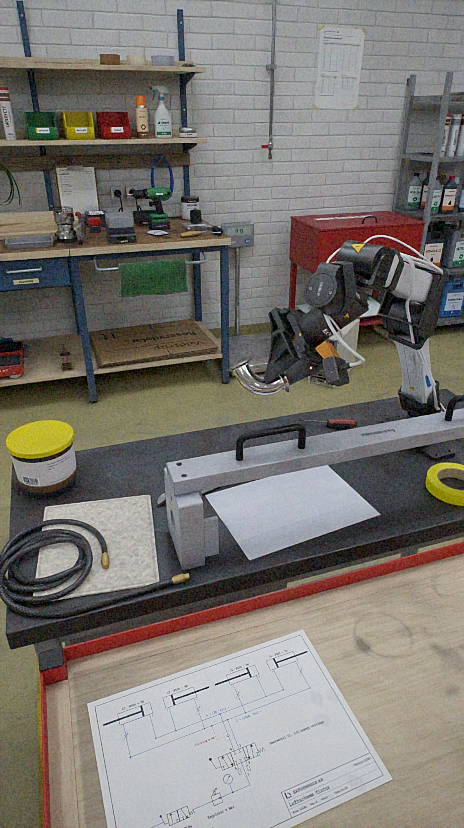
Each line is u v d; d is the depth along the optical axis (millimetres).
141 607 919
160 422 3001
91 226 3025
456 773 601
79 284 2851
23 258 2669
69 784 590
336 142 3618
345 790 585
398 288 968
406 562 859
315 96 3439
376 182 3839
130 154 3220
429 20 3447
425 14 3423
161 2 2959
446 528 1090
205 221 3354
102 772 600
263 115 3394
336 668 713
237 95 3294
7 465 2639
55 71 2918
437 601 809
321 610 794
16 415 3065
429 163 3901
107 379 3471
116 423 2991
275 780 593
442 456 1269
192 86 3194
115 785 588
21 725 1533
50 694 680
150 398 3247
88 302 3585
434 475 1179
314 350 924
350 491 1168
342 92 3480
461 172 4016
